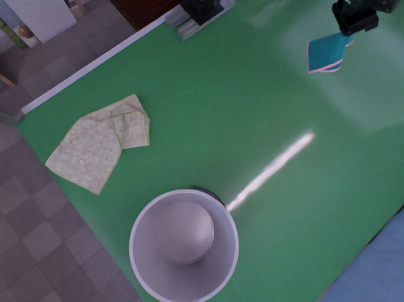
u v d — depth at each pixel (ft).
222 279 1.903
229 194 2.814
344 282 2.570
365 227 2.820
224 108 3.048
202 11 3.052
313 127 3.062
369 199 2.897
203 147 2.921
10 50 6.024
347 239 2.778
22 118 2.830
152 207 2.065
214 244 2.559
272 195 2.840
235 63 3.200
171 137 2.925
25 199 5.269
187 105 3.028
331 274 2.683
